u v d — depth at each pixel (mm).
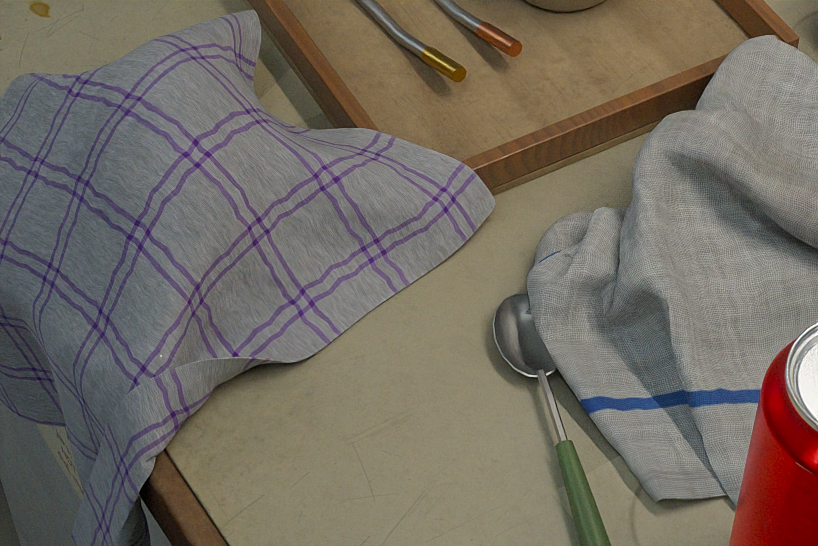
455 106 876
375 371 787
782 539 659
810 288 786
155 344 759
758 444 649
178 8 928
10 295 829
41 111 829
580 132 846
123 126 780
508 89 883
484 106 876
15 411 921
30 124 833
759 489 658
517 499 747
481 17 913
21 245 817
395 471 756
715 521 739
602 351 786
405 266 815
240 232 773
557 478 753
